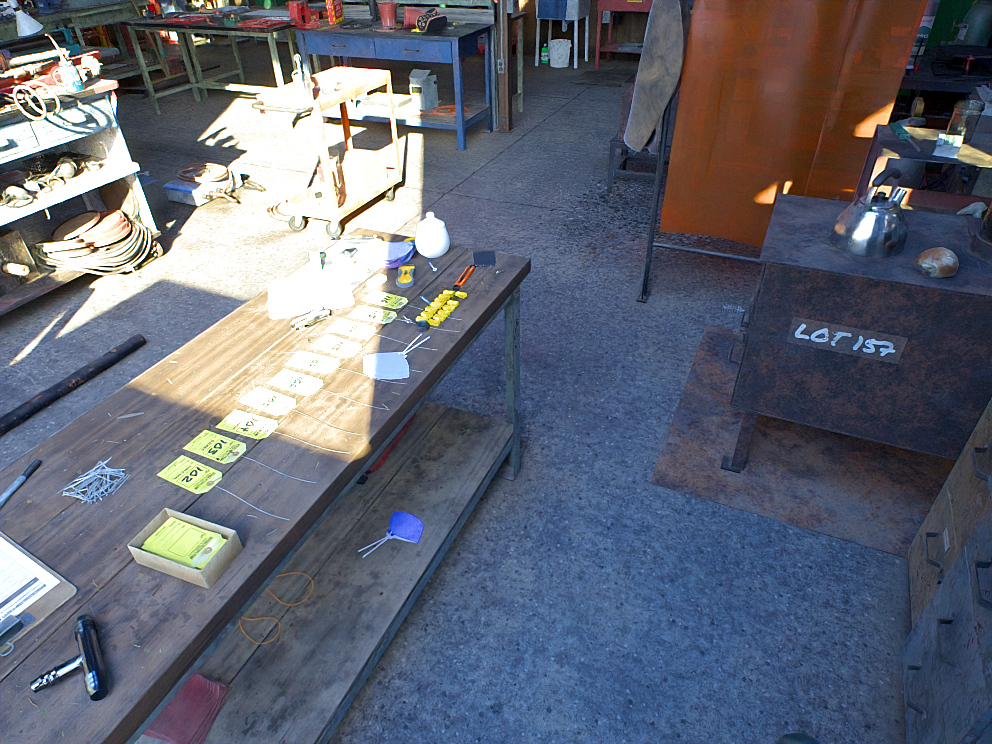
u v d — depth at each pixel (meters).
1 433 2.606
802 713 1.648
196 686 1.519
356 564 1.796
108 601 1.007
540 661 1.781
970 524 1.554
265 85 7.522
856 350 1.898
